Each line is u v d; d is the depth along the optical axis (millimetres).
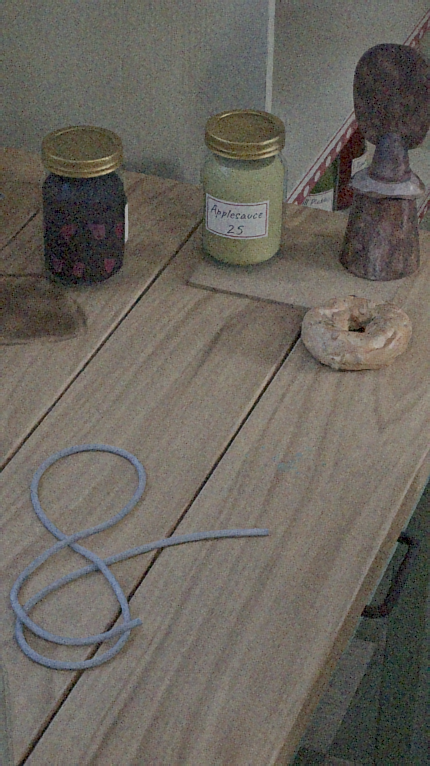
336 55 2263
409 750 1996
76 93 1877
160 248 1704
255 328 1594
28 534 1355
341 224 1749
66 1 1824
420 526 1826
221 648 1258
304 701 1220
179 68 1819
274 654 1254
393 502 1397
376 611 1447
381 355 1531
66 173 1569
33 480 1400
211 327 1594
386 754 2010
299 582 1317
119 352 1558
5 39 1873
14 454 1445
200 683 1229
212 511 1383
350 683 2500
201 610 1290
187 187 1803
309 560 1338
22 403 1493
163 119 1857
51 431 1462
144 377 1528
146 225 1739
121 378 1526
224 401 1502
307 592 1309
